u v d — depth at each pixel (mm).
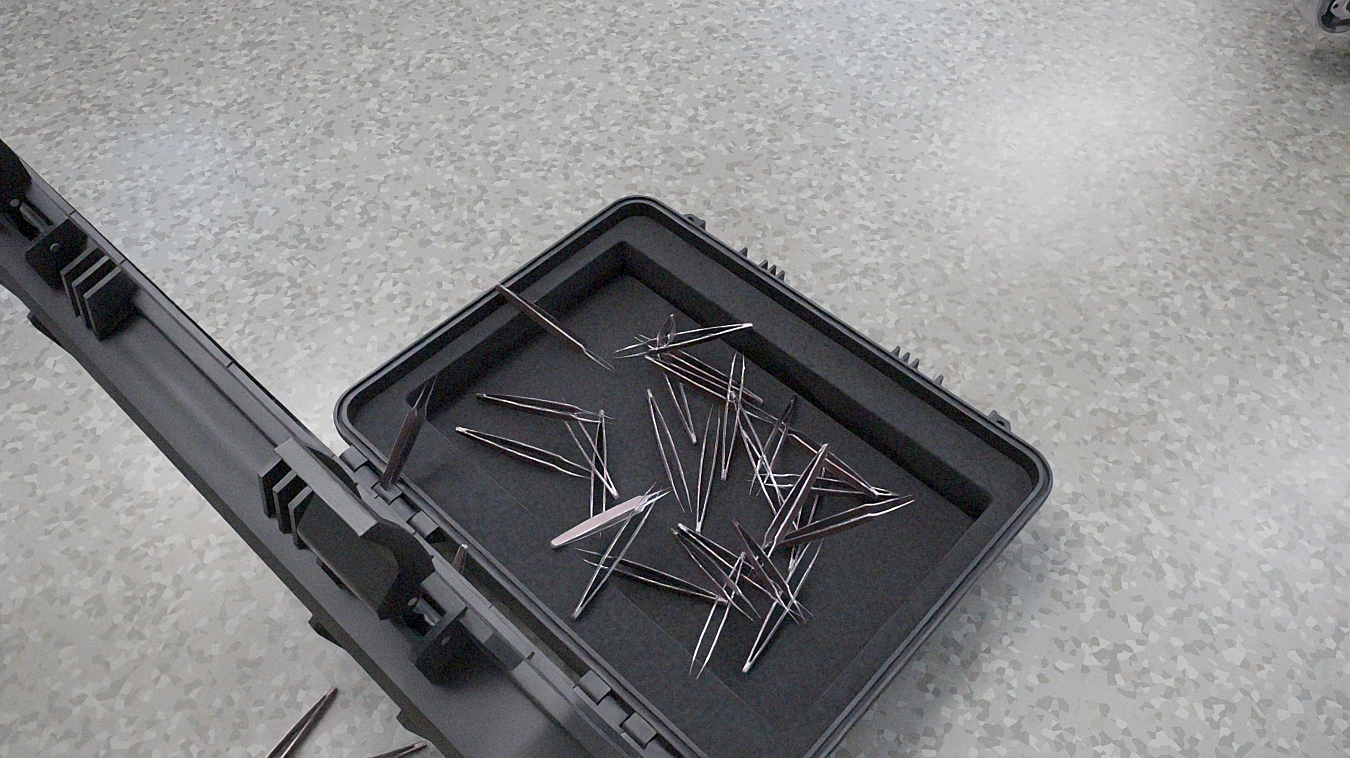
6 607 852
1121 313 1037
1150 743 787
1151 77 1255
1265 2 1345
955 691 811
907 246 1090
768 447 880
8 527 895
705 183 1146
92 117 1211
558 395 928
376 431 852
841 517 819
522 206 1125
